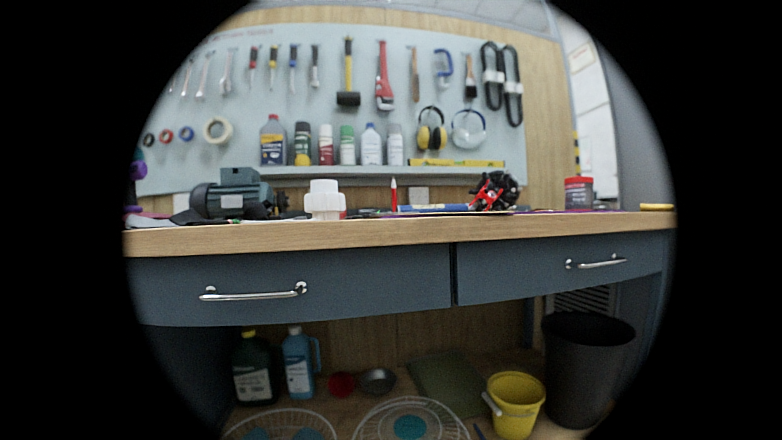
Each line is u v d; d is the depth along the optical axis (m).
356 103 0.960
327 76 0.978
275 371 0.846
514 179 0.823
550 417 0.678
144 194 0.851
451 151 1.093
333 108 0.989
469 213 0.384
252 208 0.515
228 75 0.869
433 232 0.356
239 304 0.350
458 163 1.036
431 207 0.869
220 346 0.809
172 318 0.329
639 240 0.501
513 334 1.219
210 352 0.739
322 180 0.522
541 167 1.211
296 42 0.945
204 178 0.904
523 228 0.384
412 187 1.044
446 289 0.411
